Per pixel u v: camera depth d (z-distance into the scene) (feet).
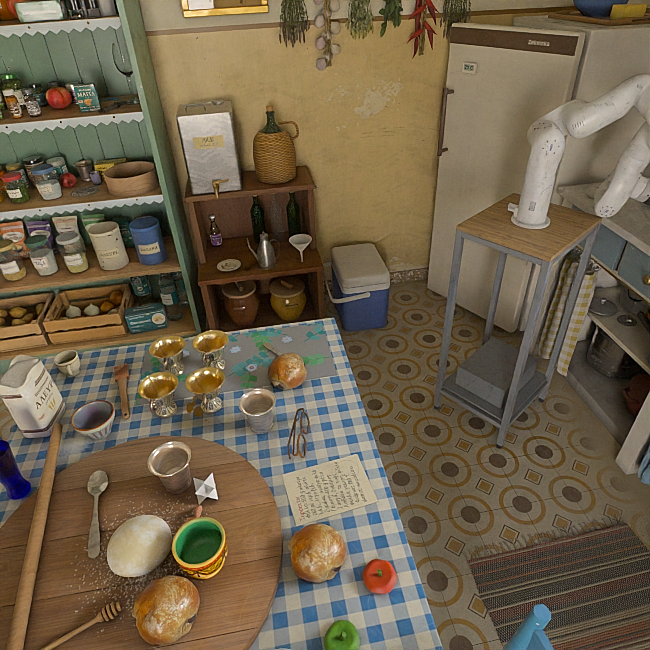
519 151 6.718
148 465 3.098
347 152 8.269
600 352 7.222
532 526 5.640
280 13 6.922
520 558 5.329
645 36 5.720
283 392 4.061
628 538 5.450
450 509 5.862
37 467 3.529
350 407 3.895
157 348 4.217
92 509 3.154
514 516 5.752
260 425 3.638
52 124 6.100
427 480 6.203
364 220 9.068
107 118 6.176
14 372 3.570
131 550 2.741
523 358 5.588
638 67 5.925
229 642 2.498
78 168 7.299
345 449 3.562
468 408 6.643
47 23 5.491
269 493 3.206
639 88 4.536
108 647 2.495
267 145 7.183
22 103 6.589
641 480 5.793
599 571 5.175
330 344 4.545
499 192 7.234
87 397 4.098
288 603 2.712
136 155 7.624
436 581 5.185
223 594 2.695
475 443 6.643
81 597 2.704
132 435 3.744
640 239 5.277
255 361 4.385
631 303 6.826
